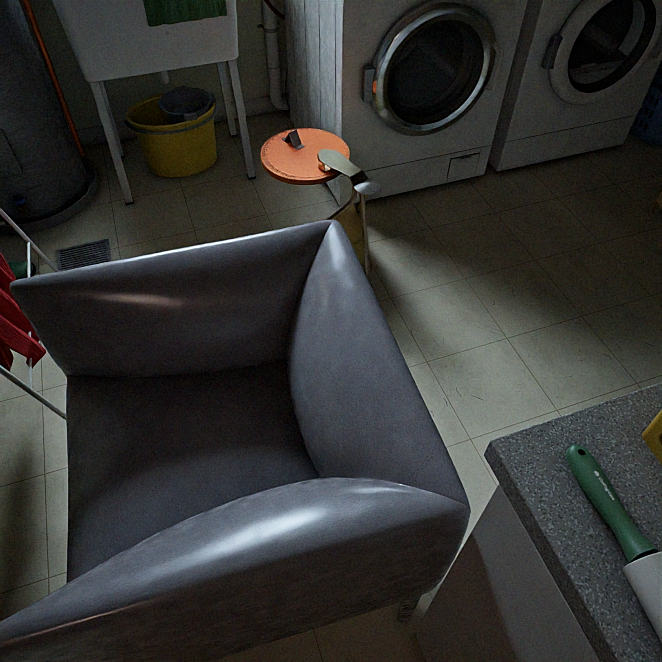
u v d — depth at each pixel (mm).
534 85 2203
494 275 2117
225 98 2551
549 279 2103
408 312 2000
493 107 2217
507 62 2082
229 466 1090
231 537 792
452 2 1801
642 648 528
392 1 1770
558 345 1906
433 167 2350
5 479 1601
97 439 1154
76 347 1169
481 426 1710
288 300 1178
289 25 2343
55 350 1197
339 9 1766
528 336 1931
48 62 2023
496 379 1818
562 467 645
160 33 1905
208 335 1160
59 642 723
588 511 612
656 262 2162
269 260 1159
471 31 1905
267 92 2781
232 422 1149
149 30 1886
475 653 934
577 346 1903
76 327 1131
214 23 1939
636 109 2489
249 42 2571
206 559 764
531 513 614
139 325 1134
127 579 751
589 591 560
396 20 1820
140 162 2579
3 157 2039
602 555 583
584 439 668
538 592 647
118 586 742
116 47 1893
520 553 667
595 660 562
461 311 2003
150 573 755
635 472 641
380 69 1884
